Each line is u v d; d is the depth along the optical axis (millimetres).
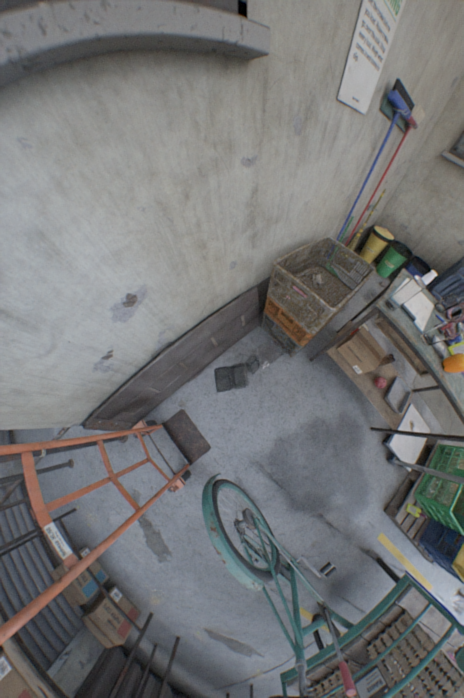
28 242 141
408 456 849
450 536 416
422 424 923
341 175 500
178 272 505
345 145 345
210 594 604
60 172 105
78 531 691
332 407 1096
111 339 497
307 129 254
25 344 246
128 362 659
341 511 834
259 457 992
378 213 1185
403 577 279
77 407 563
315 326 739
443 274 1023
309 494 895
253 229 554
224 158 262
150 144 159
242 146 250
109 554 659
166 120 133
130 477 911
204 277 613
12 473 642
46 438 943
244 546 506
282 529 811
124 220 258
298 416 1081
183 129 162
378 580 564
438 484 613
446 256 932
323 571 454
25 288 184
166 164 211
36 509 159
